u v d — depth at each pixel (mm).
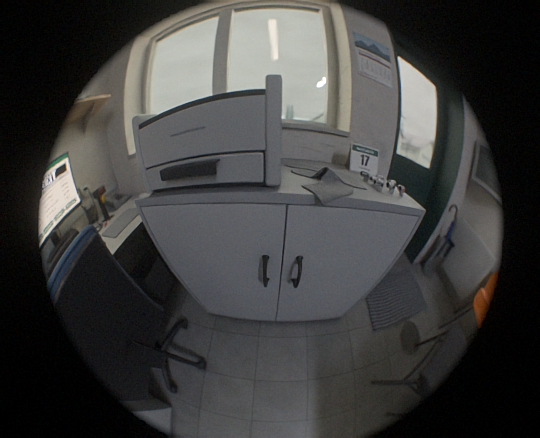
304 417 236
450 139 331
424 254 960
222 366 519
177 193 285
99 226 369
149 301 304
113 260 187
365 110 401
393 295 817
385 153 506
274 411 289
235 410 278
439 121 342
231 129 209
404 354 388
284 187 291
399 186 304
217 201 285
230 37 263
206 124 200
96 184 422
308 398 350
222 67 405
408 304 704
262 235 335
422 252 938
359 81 314
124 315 179
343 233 320
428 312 556
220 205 291
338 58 315
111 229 350
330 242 339
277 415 264
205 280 489
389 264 398
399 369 311
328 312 656
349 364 490
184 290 925
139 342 192
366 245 342
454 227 641
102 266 147
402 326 579
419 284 823
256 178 262
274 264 398
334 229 314
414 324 542
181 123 193
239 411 275
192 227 332
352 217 292
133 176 621
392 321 640
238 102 178
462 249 466
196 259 412
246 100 176
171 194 283
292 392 397
